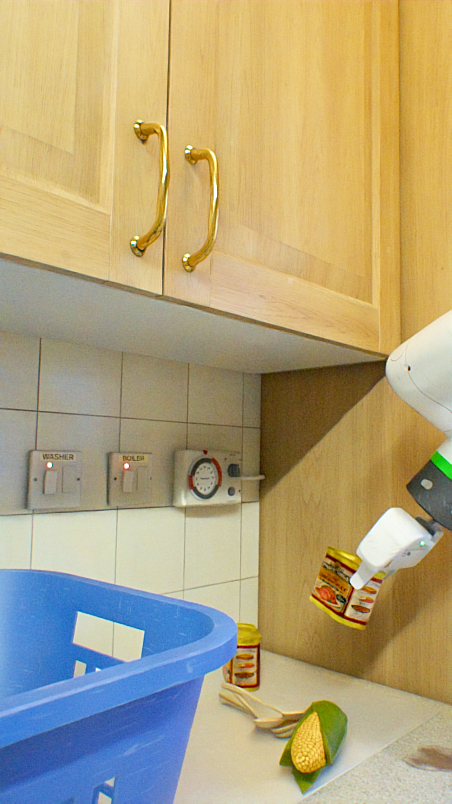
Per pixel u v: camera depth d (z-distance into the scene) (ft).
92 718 1.263
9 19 1.833
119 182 2.097
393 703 3.132
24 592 2.323
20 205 1.828
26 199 1.843
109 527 3.267
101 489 3.241
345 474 3.685
